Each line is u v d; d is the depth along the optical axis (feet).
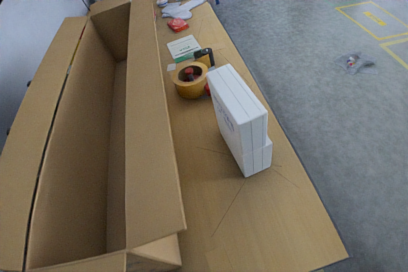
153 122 0.984
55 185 1.080
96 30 2.222
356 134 4.252
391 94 4.655
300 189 1.383
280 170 1.481
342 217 3.441
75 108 1.477
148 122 0.999
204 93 2.006
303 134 4.470
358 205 3.494
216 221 1.360
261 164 1.425
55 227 0.986
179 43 2.623
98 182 1.505
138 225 0.749
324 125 4.505
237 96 1.119
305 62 5.716
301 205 1.325
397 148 3.915
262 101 1.865
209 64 2.196
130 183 0.861
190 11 3.123
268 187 1.428
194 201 1.460
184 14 3.037
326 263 1.121
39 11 2.519
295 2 7.757
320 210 1.287
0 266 0.696
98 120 1.771
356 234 3.252
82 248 1.125
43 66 1.498
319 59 5.700
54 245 0.940
